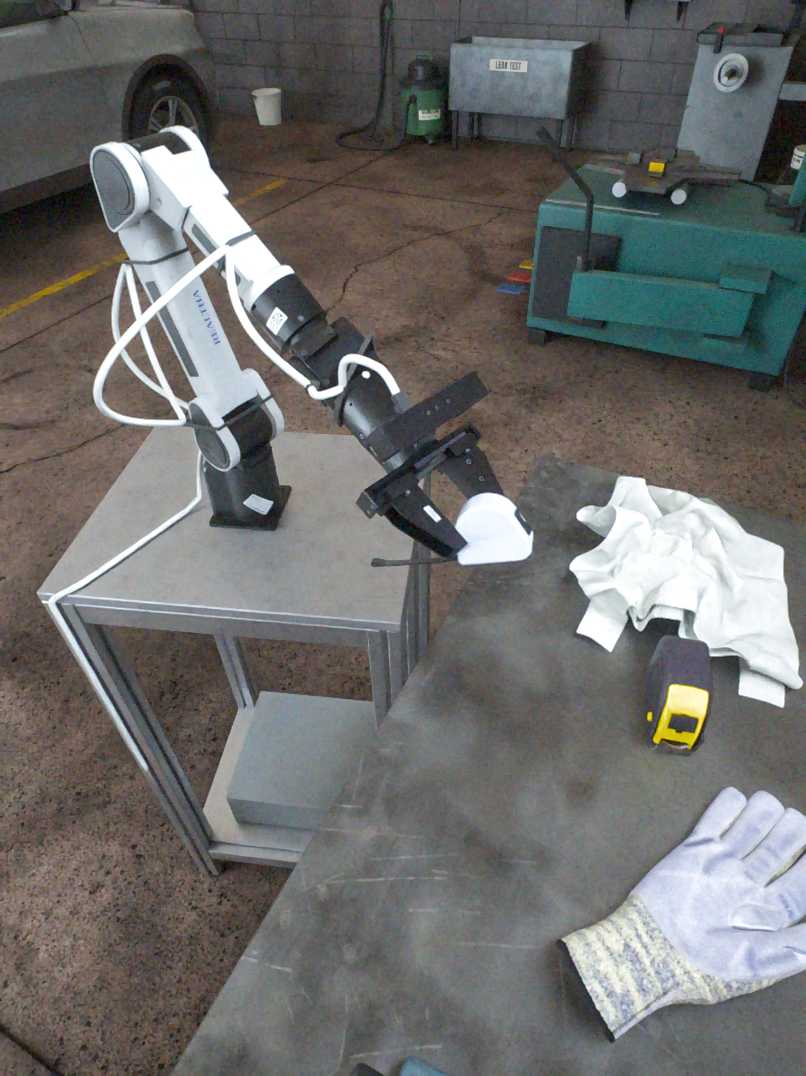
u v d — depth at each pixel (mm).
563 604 797
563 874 573
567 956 495
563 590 813
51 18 3748
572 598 803
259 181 5076
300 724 1372
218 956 1288
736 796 596
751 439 2510
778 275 2479
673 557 762
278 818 1293
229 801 1267
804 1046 484
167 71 4682
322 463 971
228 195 4832
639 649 746
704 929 509
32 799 1524
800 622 771
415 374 2905
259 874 1397
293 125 6424
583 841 593
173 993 1245
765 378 2717
